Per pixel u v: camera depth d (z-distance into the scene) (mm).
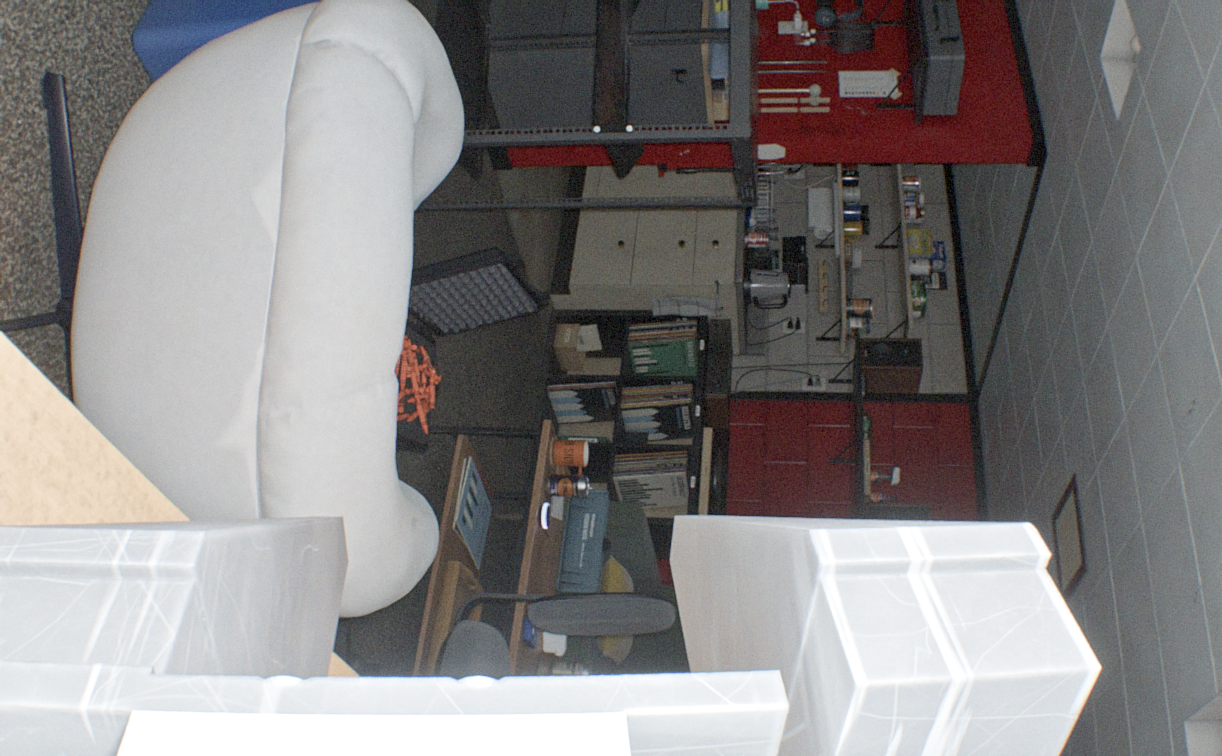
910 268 5261
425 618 2940
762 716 86
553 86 3757
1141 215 2603
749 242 5111
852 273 5248
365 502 1159
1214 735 2170
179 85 1255
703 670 165
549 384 4932
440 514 3480
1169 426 2393
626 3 2684
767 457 5000
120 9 1707
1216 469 2098
